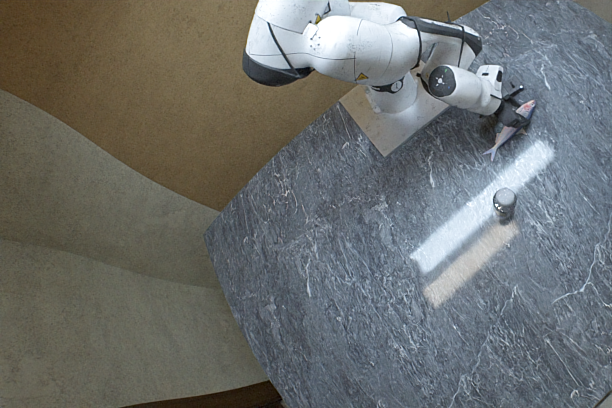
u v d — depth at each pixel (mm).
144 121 530
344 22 342
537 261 745
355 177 848
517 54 1021
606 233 768
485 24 1091
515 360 646
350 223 793
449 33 538
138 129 513
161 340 579
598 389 601
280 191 834
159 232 785
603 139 880
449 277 734
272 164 874
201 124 801
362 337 668
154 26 391
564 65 999
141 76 436
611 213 789
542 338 666
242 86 879
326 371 621
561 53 1022
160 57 483
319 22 344
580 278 723
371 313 695
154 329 574
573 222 783
